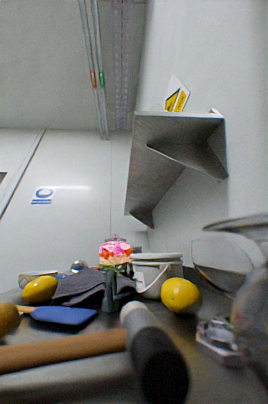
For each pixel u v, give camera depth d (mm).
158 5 678
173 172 470
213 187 320
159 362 87
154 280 262
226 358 111
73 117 1691
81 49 1132
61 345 113
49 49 1126
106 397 89
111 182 1347
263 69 206
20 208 1140
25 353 107
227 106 274
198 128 303
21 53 1143
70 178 1353
